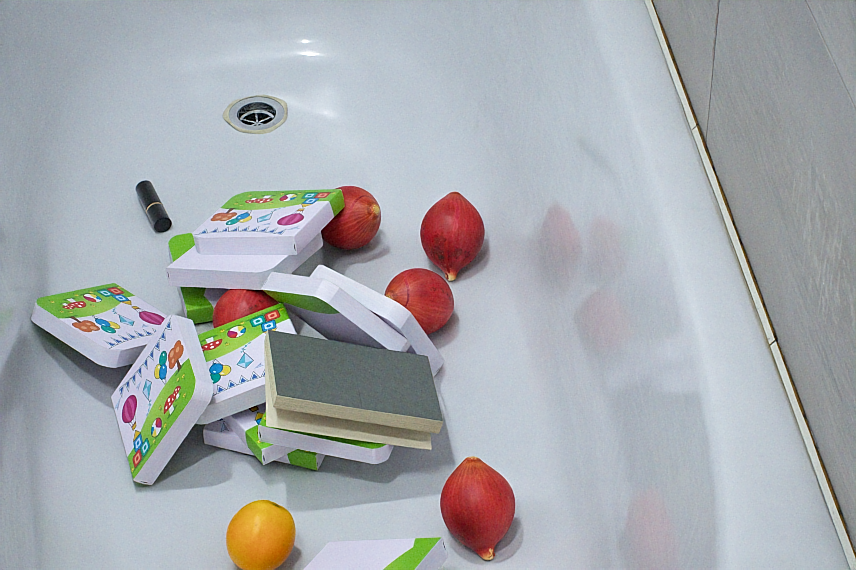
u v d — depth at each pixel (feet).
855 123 4.691
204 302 7.498
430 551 6.412
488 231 7.815
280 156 8.241
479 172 8.025
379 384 6.825
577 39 6.884
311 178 8.138
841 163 4.827
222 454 7.060
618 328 6.402
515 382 7.265
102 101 8.372
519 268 7.591
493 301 7.573
